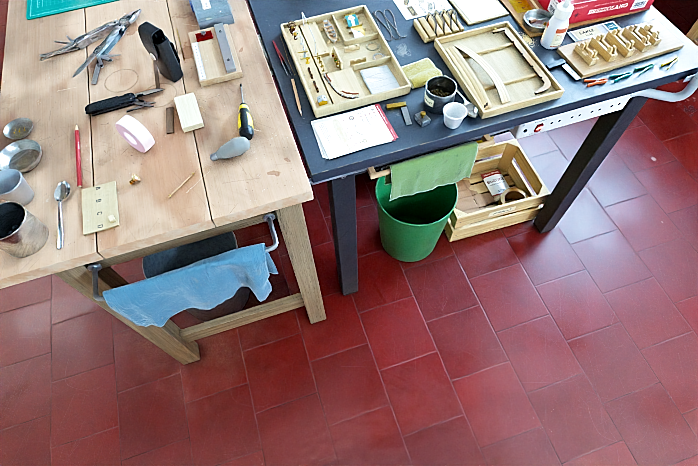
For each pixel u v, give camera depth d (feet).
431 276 5.115
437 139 2.874
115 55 3.249
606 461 4.138
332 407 4.452
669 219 5.378
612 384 4.470
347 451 4.252
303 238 3.309
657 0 7.442
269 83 3.086
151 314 2.879
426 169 3.093
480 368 4.590
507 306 4.908
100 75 3.185
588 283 5.009
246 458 4.251
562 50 3.200
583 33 3.326
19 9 3.608
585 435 4.251
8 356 4.820
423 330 4.807
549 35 3.174
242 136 2.760
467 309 4.907
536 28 3.302
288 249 3.375
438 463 4.176
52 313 5.048
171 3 3.579
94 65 3.241
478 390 4.485
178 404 4.516
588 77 3.103
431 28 3.389
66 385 4.647
